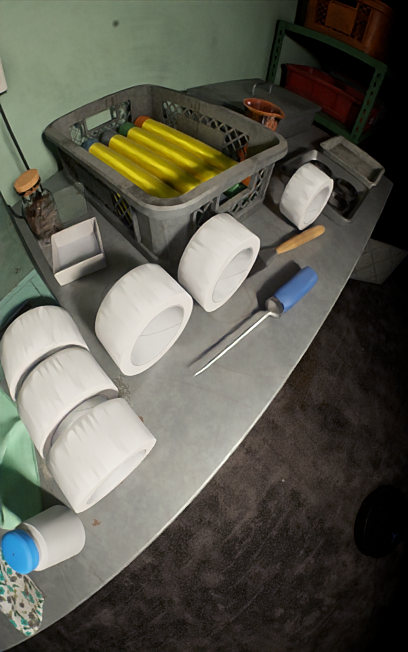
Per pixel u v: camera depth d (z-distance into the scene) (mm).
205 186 264
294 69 695
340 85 771
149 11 316
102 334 238
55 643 474
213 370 314
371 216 496
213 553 831
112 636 581
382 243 1181
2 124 292
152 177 379
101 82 404
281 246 392
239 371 316
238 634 645
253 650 595
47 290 274
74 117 383
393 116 1617
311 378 1185
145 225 305
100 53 341
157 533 229
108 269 364
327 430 1081
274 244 411
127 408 220
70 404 185
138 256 378
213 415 292
